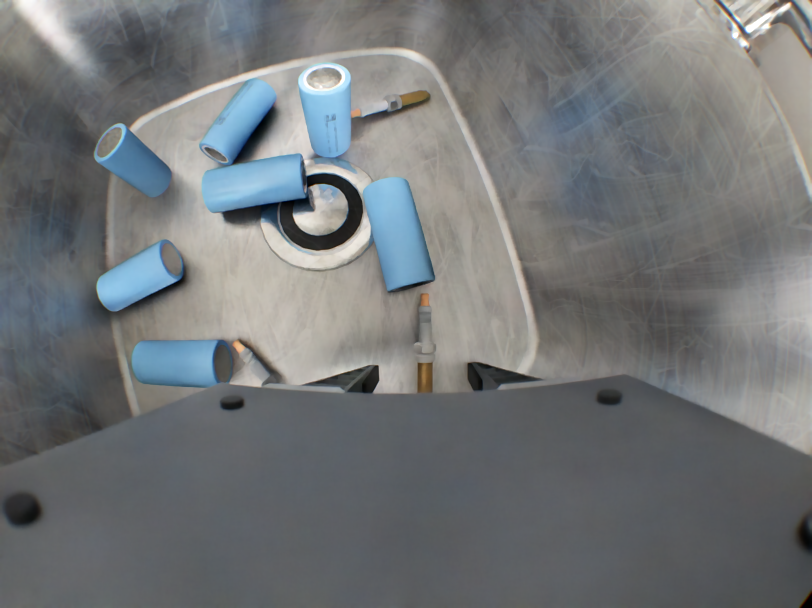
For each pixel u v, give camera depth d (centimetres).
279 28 17.0
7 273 7.4
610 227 12.2
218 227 19.4
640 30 5.6
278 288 19.4
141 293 16.3
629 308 12.1
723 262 6.3
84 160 14.6
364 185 20.6
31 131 7.9
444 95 22.5
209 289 18.9
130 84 15.0
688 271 8.2
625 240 11.5
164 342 16.0
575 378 7.7
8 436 5.1
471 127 21.6
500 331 20.6
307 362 19.1
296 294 19.5
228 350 18.0
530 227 18.9
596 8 6.8
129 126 18.7
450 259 20.8
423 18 18.3
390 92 22.0
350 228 20.3
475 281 20.8
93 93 12.7
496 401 5.9
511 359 20.5
